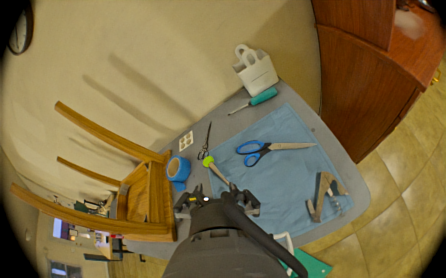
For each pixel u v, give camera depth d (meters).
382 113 0.271
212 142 0.486
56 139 0.376
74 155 0.521
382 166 0.523
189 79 0.473
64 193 0.868
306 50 0.476
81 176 0.704
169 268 0.053
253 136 0.402
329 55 0.417
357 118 0.446
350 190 0.194
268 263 0.056
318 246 0.557
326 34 0.348
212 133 0.509
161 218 0.398
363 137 0.448
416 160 0.318
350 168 0.214
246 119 0.450
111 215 0.767
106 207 0.962
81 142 0.483
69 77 0.251
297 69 0.550
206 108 0.602
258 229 0.052
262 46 0.437
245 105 0.460
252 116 0.441
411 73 0.098
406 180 0.343
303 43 0.447
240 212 0.056
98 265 1.401
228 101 0.548
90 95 0.351
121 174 0.826
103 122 0.466
